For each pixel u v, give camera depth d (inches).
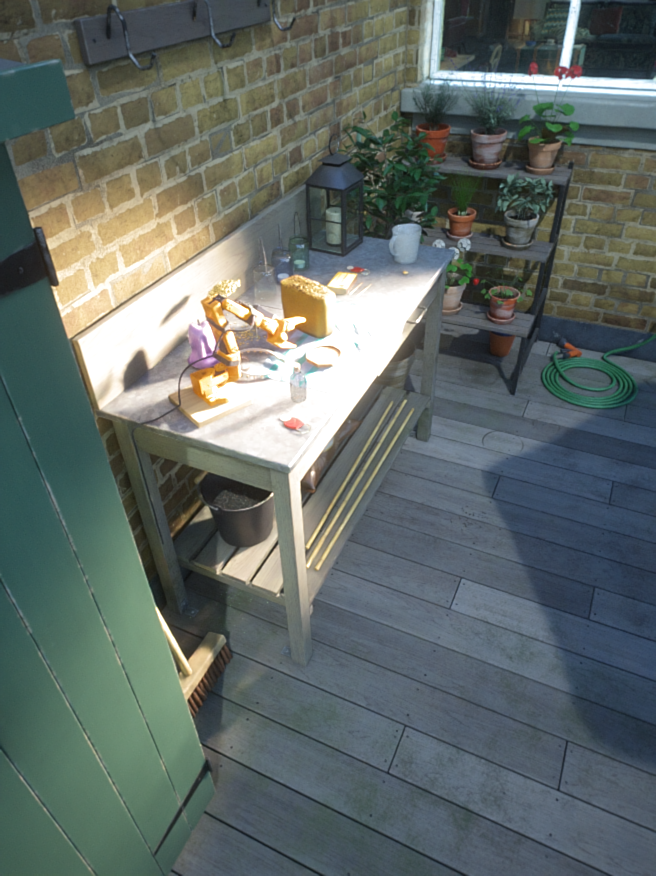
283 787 66.88
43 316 29.93
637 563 88.55
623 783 66.19
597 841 62.11
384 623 82.22
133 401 63.83
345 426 95.33
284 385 65.26
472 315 117.88
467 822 63.77
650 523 94.28
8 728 34.75
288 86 82.02
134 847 51.78
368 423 99.12
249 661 78.50
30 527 32.52
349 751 69.59
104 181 57.99
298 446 57.53
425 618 82.59
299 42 82.08
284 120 83.44
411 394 104.86
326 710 73.31
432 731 71.04
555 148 108.02
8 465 30.24
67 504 34.59
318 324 70.94
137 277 65.30
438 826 63.56
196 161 69.07
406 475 104.06
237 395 62.85
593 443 108.96
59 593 35.79
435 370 102.26
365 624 82.15
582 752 68.76
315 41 85.46
